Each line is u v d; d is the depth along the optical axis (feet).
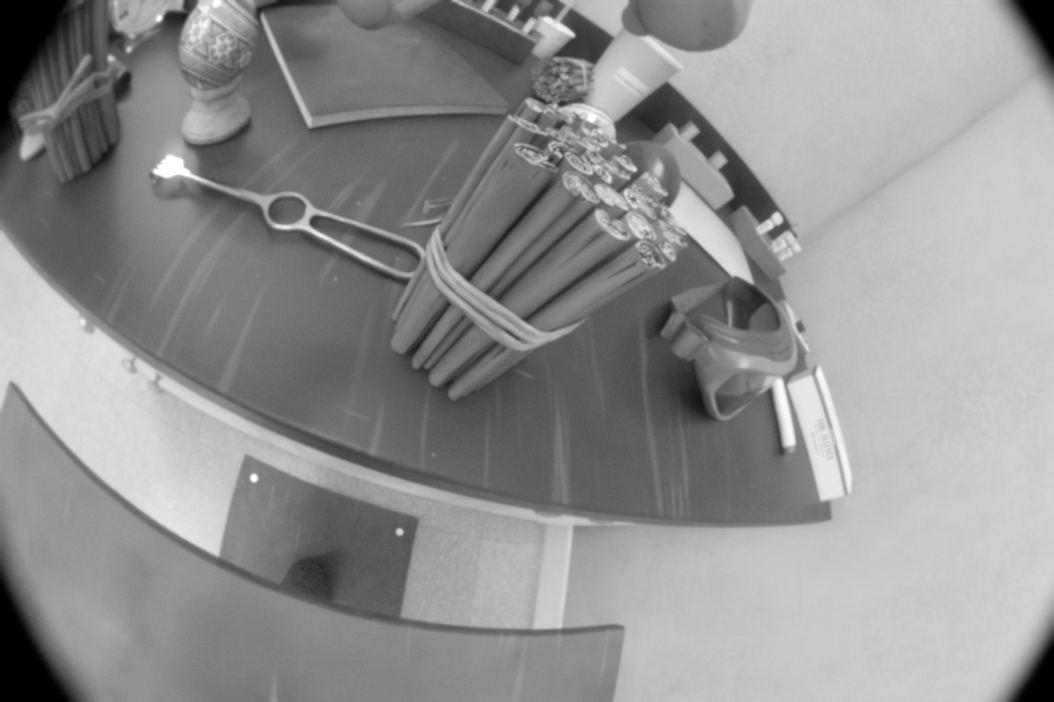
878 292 1.450
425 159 0.584
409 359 0.430
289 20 0.465
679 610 1.869
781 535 1.551
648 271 0.212
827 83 1.084
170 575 0.198
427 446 0.400
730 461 0.777
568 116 0.235
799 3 0.763
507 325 0.282
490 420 0.463
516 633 0.462
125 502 0.191
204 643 0.181
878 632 0.712
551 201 0.192
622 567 2.499
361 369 0.387
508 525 3.349
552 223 0.214
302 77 0.440
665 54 0.939
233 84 0.281
